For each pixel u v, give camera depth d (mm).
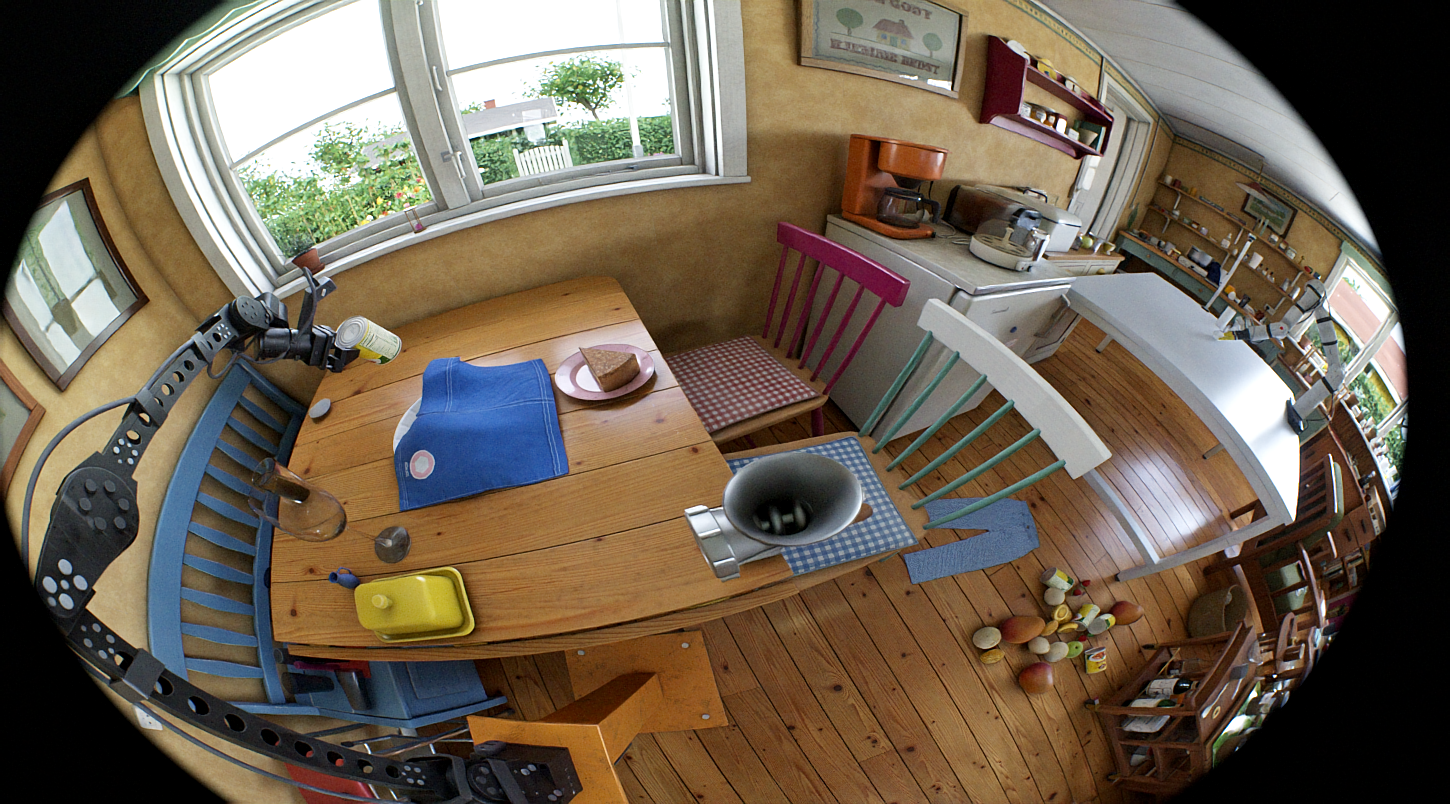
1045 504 1045
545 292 865
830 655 787
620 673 765
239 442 612
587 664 784
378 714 322
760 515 345
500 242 787
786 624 876
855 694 677
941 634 780
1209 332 673
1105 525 917
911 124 730
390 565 374
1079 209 1529
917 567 959
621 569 389
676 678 755
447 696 510
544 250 852
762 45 468
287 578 325
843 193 859
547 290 872
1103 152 705
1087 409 1353
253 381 701
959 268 697
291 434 824
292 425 841
